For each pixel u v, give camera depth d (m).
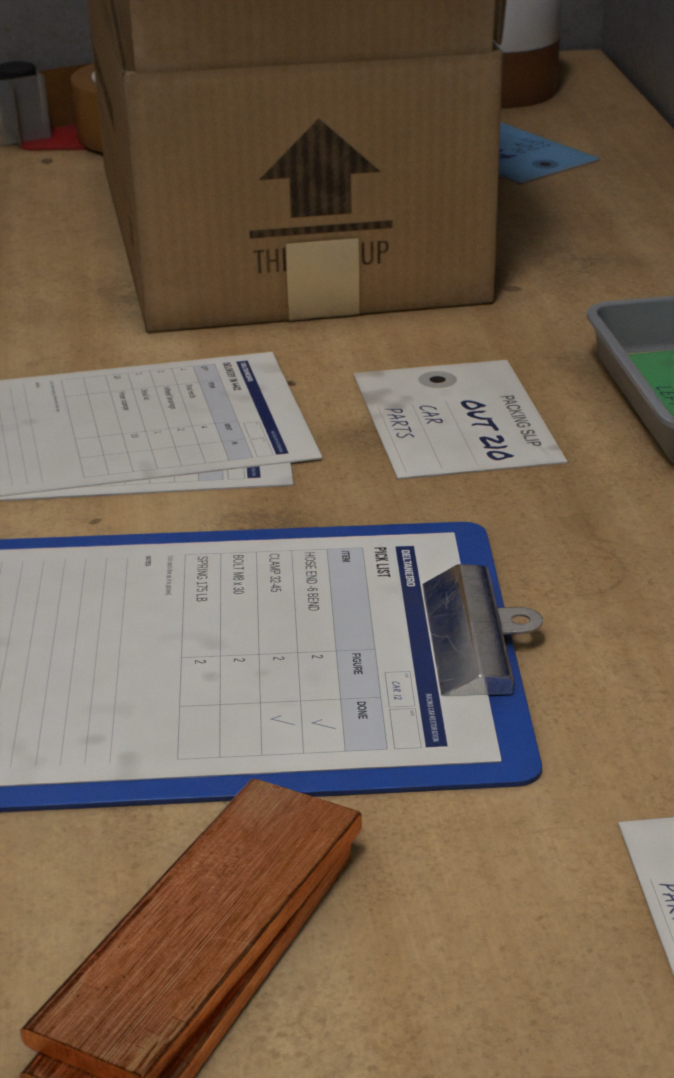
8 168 1.399
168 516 0.951
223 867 0.686
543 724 0.800
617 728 0.798
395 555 0.912
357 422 1.044
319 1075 0.628
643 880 0.712
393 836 0.735
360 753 0.774
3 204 1.334
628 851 0.728
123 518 0.949
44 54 1.617
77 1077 0.612
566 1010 0.655
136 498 0.967
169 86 1.054
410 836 0.735
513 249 1.269
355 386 1.084
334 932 0.688
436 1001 0.658
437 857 0.725
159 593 0.880
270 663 0.830
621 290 1.210
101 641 0.844
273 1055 0.635
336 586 0.887
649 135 1.480
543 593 0.891
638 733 0.795
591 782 0.766
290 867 0.687
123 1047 0.609
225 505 0.962
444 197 1.135
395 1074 0.628
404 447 1.016
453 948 0.681
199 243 1.115
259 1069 0.630
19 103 1.444
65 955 0.676
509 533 0.940
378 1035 0.644
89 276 1.221
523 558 0.919
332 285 1.151
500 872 0.717
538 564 0.914
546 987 0.664
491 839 0.734
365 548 0.917
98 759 0.769
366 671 0.826
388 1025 0.648
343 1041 0.641
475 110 1.106
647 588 0.896
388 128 1.099
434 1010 0.654
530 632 0.862
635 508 0.963
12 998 0.657
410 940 0.685
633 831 0.737
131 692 0.810
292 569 0.899
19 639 0.845
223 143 1.082
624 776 0.770
